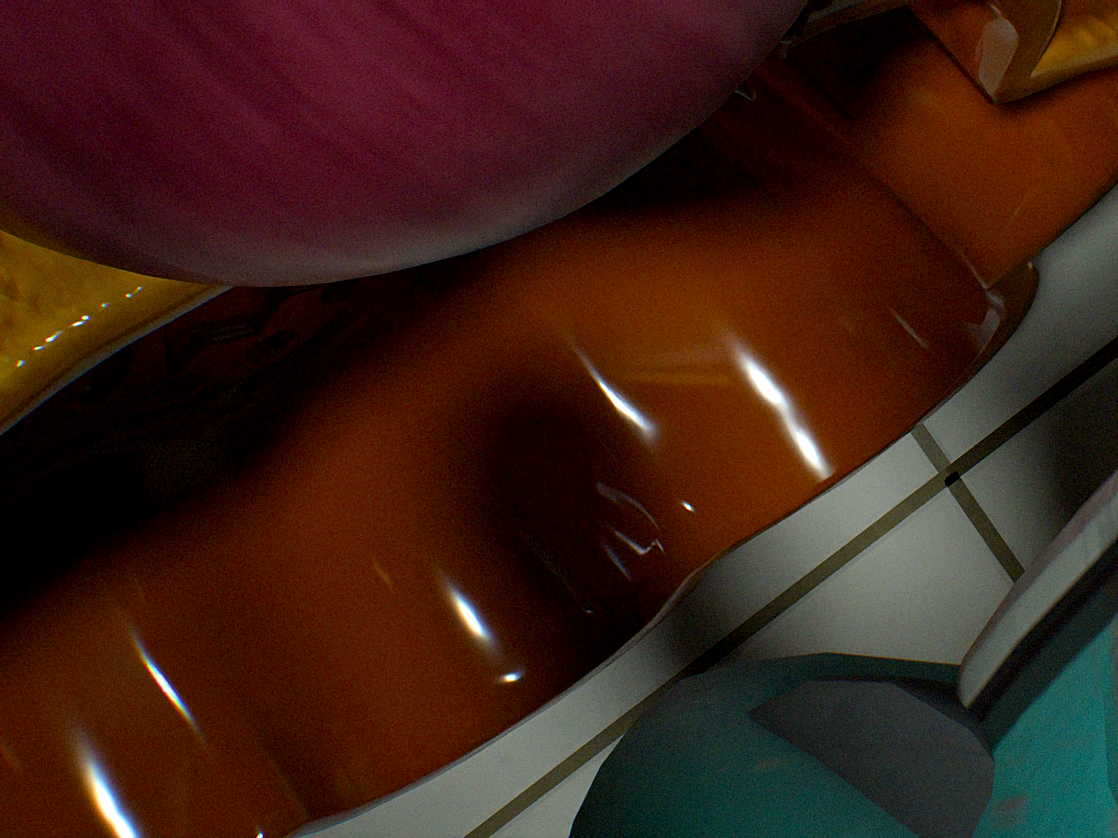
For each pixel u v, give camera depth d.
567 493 0.383
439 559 0.390
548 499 0.385
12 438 0.349
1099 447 0.452
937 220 0.340
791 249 0.374
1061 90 0.326
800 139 0.359
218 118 0.162
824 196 0.367
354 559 0.387
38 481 0.361
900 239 0.363
